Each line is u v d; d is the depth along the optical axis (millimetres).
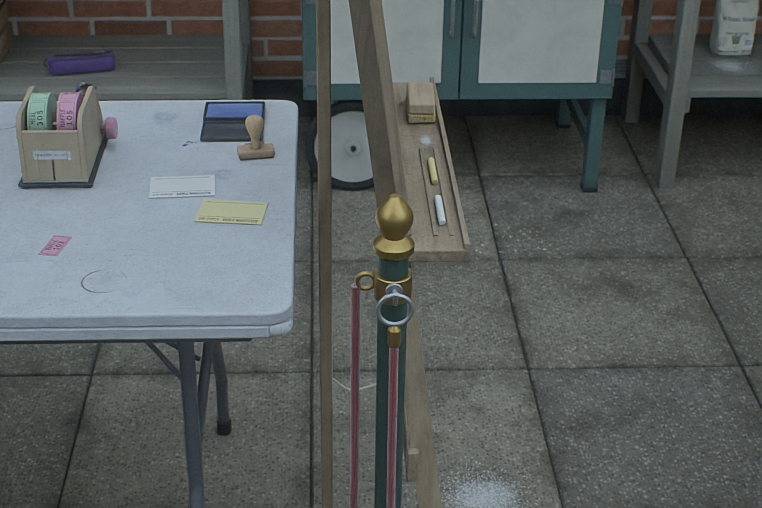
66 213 1988
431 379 2883
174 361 2930
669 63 3598
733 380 2895
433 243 1799
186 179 2092
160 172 2117
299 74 4075
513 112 4169
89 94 2083
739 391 2859
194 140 2228
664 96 3669
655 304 3174
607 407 2801
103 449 2649
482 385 2866
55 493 2527
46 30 3963
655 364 2946
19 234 1928
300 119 4125
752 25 3770
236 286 1806
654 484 2577
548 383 2876
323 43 1930
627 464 2631
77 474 2578
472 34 3391
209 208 2005
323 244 2106
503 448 2671
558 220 3550
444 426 2734
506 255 3376
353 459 1728
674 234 3500
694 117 4185
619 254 3389
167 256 1876
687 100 3619
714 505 2523
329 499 2383
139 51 3807
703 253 3400
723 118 4181
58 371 2889
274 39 4015
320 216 2079
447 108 4152
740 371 2927
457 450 2664
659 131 4083
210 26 3980
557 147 3966
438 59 3446
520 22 3403
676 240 3464
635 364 2945
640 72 4050
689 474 2605
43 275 1824
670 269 3324
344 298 3178
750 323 3104
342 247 3403
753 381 2893
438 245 1794
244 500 2517
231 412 2765
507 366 2932
